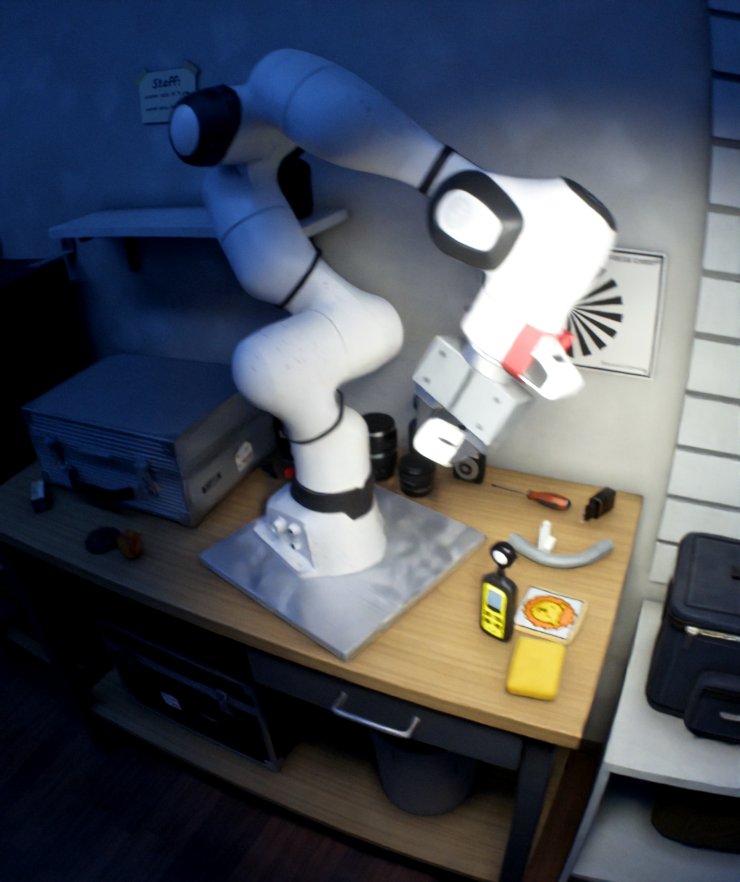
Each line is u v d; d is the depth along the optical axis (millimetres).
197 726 1471
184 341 1490
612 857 1223
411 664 889
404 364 1274
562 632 907
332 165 1137
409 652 908
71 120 1324
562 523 1128
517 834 988
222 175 879
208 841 1423
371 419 1240
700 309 963
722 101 798
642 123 889
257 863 1374
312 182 1169
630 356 1069
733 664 910
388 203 1129
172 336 1499
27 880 1259
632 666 1141
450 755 1163
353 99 704
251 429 1287
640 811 1312
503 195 617
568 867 1191
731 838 1100
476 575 1033
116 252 1451
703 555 1018
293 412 877
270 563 1059
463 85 974
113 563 1097
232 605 1003
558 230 593
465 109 993
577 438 1191
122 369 1356
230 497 1249
